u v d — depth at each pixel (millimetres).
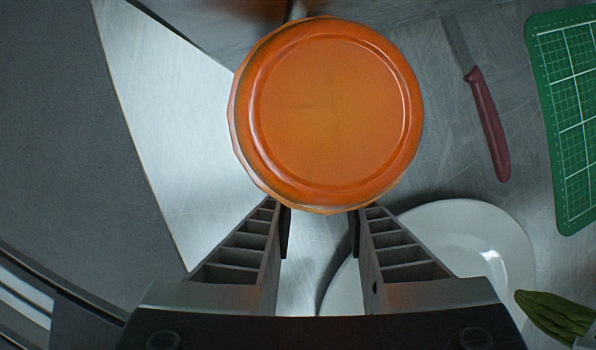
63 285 304
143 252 1247
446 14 268
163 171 304
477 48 302
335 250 328
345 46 107
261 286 89
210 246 320
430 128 313
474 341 52
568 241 351
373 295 95
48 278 299
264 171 110
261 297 81
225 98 296
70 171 1171
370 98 110
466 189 327
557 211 339
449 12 256
